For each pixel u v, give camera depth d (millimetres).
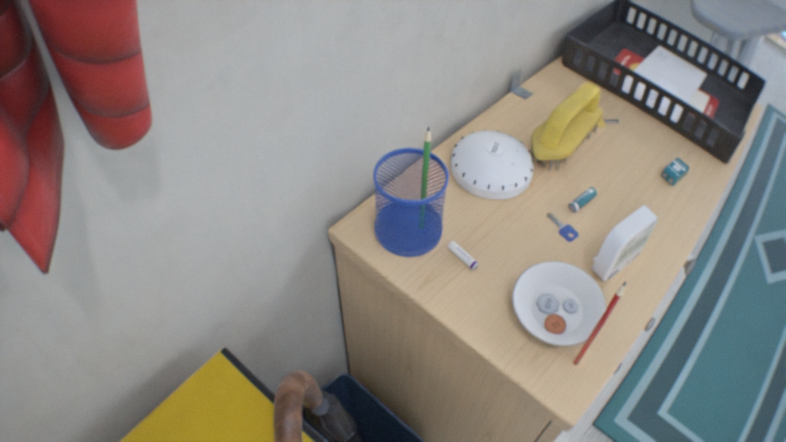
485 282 640
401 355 784
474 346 592
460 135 789
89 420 549
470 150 721
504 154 712
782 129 2067
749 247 1654
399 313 700
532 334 572
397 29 578
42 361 449
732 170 759
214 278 593
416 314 665
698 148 787
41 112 292
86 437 559
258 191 568
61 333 454
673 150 781
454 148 746
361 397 963
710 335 1458
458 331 603
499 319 611
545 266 626
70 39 224
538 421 598
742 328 1465
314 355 899
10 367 418
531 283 620
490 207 708
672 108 782
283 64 488
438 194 591
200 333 628
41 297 414
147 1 345
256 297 677
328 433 679
